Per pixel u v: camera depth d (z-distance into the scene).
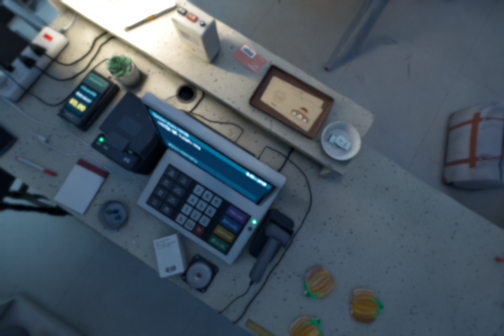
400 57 1.850
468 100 1.823
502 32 1.928
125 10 0.633
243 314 0.687
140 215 0.721
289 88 0.617
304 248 0.729
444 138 1.768
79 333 1.456
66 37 0.793
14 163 0.725
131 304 1.502
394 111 1.781
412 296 0.724
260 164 0.396
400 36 1.878
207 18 0.519
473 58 1.879
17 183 1.576
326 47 1.832
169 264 0.659
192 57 0.622
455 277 0.738
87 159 0.738
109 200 0.703
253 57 0.630
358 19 1.289
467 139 1.561
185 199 0.687
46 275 1.503
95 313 1.484
